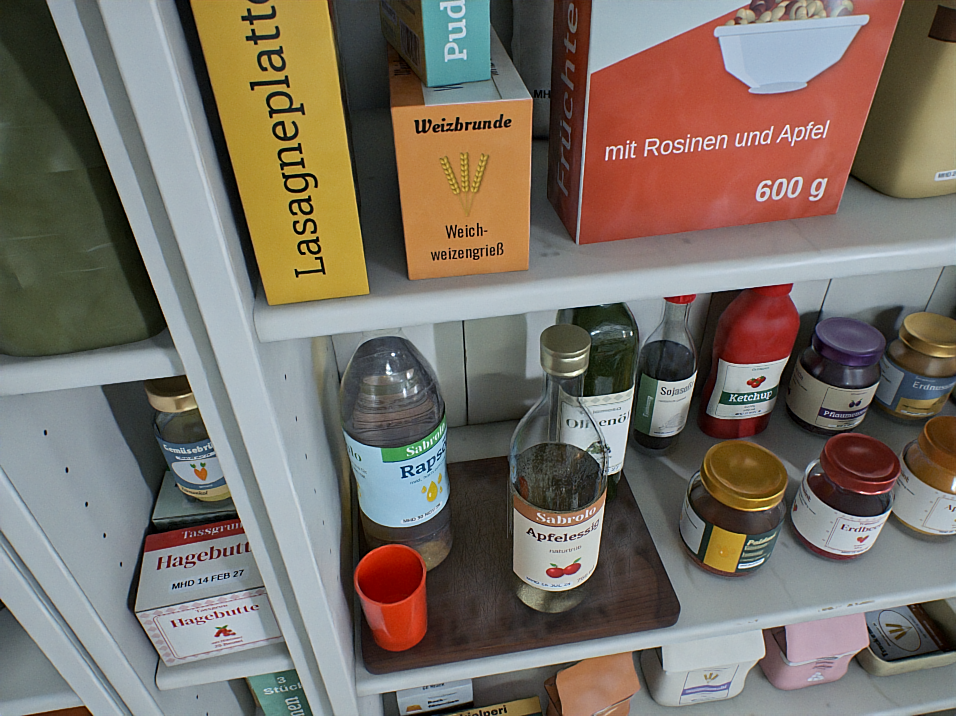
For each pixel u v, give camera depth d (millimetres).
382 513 549
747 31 315
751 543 569
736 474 568
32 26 286
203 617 501
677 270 347
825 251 356
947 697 759
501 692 775
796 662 722
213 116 293
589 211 356
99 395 486
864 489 563
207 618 503
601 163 340
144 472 550
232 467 382
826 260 355
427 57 299
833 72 335
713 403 712
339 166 293
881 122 391
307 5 254
